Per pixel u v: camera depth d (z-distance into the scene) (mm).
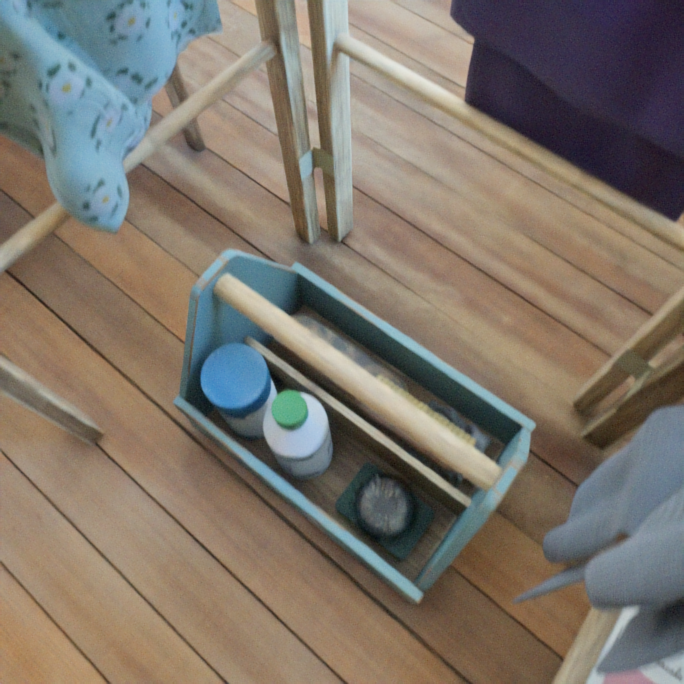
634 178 514
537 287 894
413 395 828
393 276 912
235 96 1061
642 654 316
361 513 715
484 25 463
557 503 777
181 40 526
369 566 704
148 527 790
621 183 525
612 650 356
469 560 757
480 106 573
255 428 769
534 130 553
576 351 854
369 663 719
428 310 888
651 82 411
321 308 854
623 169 514
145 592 760
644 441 453
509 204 951
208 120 1043
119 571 782
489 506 535
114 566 784
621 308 875
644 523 370
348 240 940
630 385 832
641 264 900
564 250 915
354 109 1037
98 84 438
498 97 551
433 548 753
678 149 432
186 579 764
